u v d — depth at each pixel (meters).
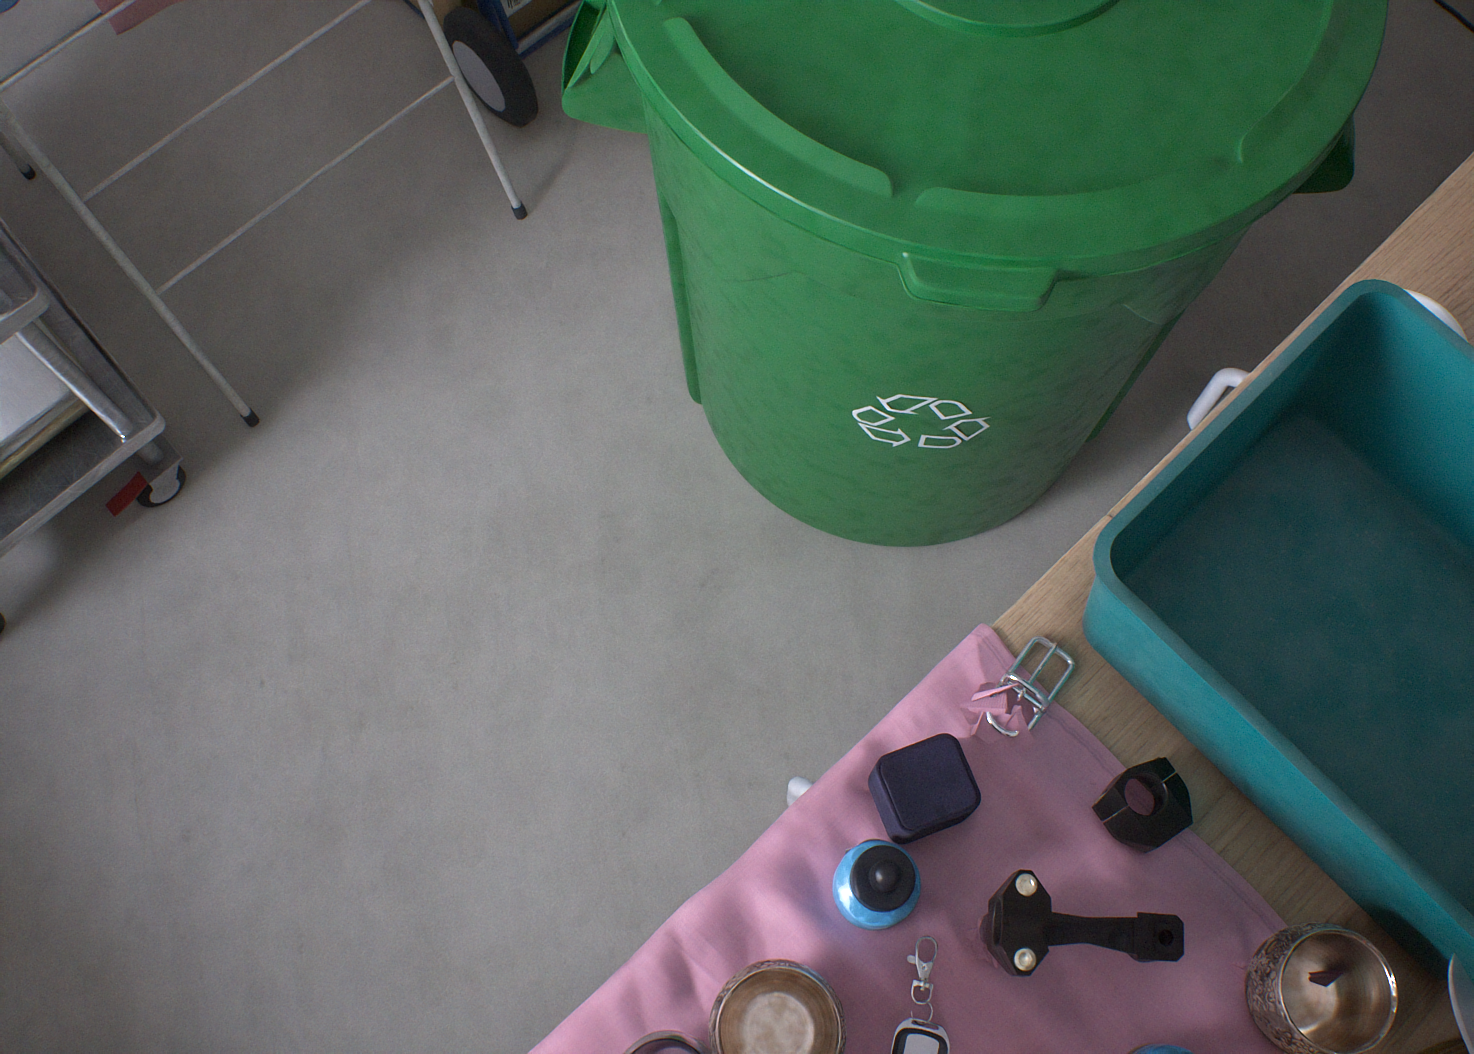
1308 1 1.114
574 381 1.941
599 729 1.761
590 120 1.375
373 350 1.962
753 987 0.784
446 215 2.043
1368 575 0.881
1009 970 0.731
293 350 1.963
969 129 1.067
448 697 1.778
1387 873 0.722
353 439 1.912
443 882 1.693
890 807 0.785
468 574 1.838
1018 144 1.062
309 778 1.741
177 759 1.751
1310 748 0.840
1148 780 0.826
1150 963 0.799
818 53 1.094
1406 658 0.860
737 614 1.815
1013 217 1.036
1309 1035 0.773
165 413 1.929
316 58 2.153
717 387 1.678
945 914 0.809
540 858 1.703
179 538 1.861
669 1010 0.793
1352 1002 0.772
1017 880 0.732
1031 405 1.396
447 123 2.104
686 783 1.736
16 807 1.729
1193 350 1.951
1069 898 0.813
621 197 2.051
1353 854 0.745
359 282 2.003
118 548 1.856
